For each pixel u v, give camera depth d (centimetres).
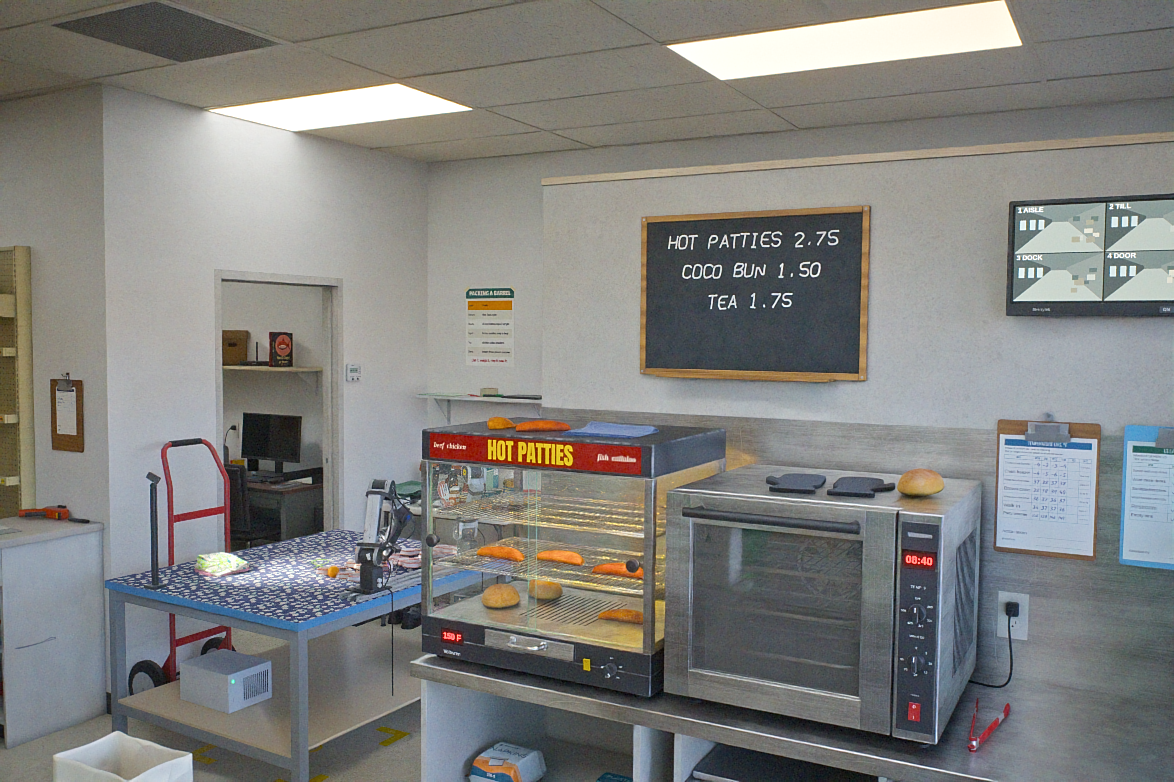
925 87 434.7
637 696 236.3
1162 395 232.6
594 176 299.9
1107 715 226.5
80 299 453.7
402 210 621.8
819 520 204.4
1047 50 376.8
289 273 541.2
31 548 423.6
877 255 262.2
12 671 417.9
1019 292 240.3
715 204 282.8
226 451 726.6
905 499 216.2
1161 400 232.8
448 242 636.9
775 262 274.2
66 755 145.1
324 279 564.5
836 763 207.5
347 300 581.5
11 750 416.2
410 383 634.6
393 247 615.5
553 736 316.6
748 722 221.2
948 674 210.5
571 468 238.9
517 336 615.6
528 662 247.3
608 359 301.2
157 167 466.2
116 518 453.8
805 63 395.7
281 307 708.0
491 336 624.5
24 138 468.1
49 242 462.6
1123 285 229.7
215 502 502.8
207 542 499.2
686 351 287.8
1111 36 355.7
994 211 248.1
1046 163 242.0
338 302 575.1
